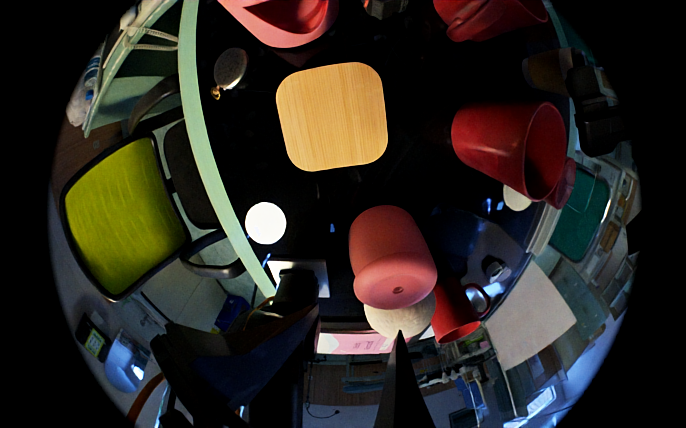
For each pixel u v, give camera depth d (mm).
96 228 151
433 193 186
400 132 154
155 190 403
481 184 178
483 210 196
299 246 227
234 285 1498
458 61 109
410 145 160
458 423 1050
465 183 178
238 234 229
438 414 1384
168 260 424
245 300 1617
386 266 121
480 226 199
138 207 330
